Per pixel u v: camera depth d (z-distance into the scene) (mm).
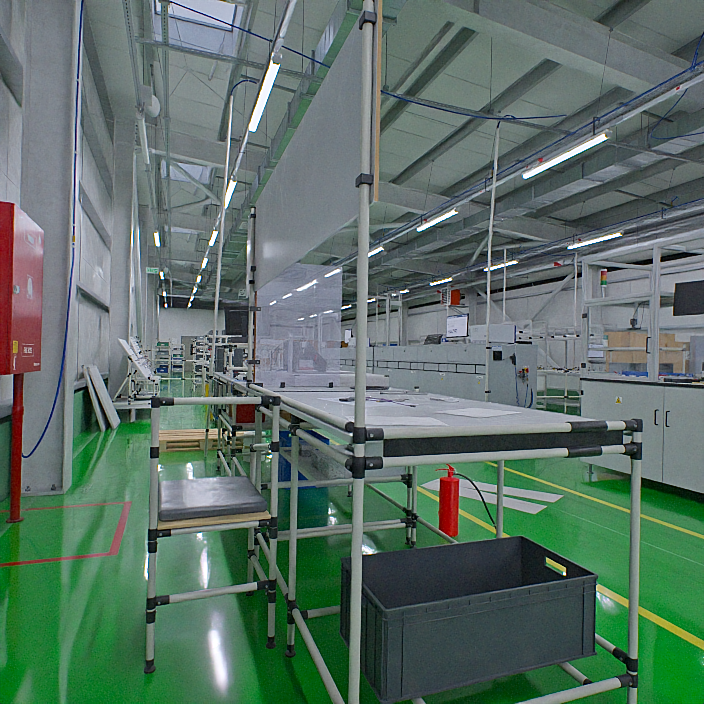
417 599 1887
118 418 8190
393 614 1434
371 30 1278
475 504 3994
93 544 2998
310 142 1877
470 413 1857
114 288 9732
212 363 5587
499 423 1602
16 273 2916
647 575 2726
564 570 2767
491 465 5485
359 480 1268
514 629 1577
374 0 1289
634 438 1599
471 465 5463
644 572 2764
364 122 1273
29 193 4076
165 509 1871
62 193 4156
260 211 2949
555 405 13126
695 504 4127
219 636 2049
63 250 4160
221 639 2028
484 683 1787
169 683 1751
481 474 5044
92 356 8727
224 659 1895
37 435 4099
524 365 6490
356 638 1266
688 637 2115
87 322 8138
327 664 1878
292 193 2148
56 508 3668
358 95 1387
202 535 3185
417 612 1460
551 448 1487
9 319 2845
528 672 1855
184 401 1850
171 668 1834
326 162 1670
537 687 1771
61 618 2161
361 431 1266
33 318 3292
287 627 2128
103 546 2971
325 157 1682
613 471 5313
